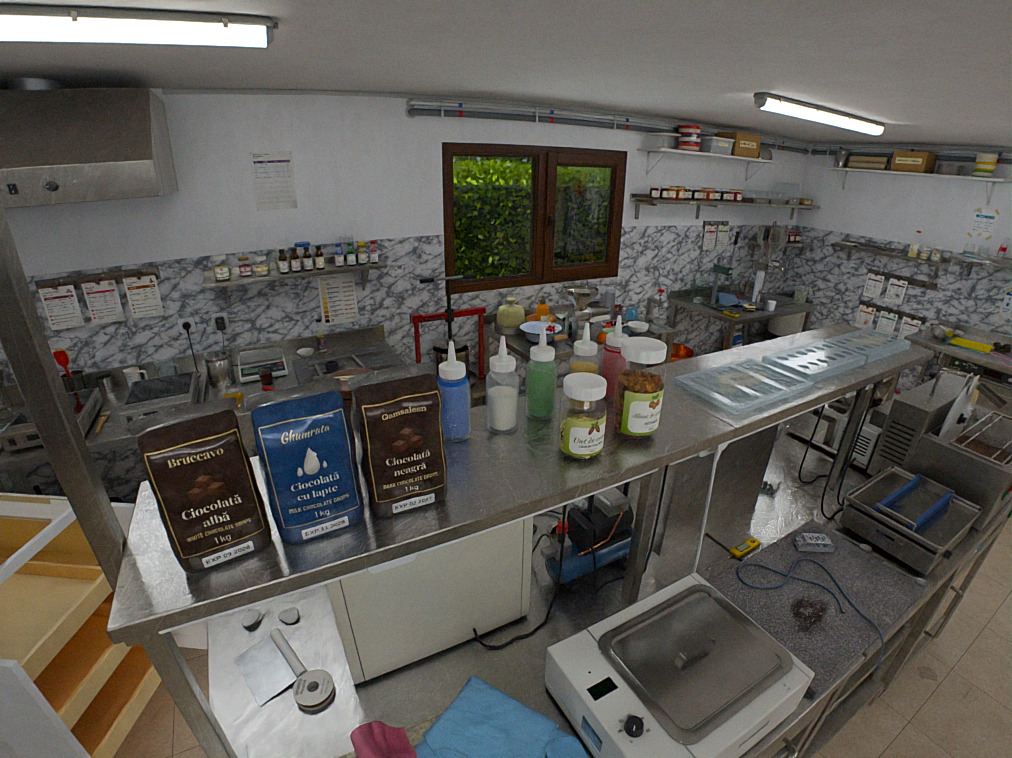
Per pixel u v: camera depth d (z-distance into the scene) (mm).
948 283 3561
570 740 880
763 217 4353
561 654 922
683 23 1206
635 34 1341
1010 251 3159
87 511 517
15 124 1433
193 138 2135
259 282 2537
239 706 910
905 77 1528
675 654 919
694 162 3707
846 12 1004
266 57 1581
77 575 1554
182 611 484
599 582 1269
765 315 3716
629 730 767
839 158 3966
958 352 3068
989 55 1168
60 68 1470
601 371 1000
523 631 1123
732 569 1276
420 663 1034
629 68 1816
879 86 1715
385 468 609
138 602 484
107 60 1433
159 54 1424
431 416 616
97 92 1585
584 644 943
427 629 1005
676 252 3962
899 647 1539
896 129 2846
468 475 737
